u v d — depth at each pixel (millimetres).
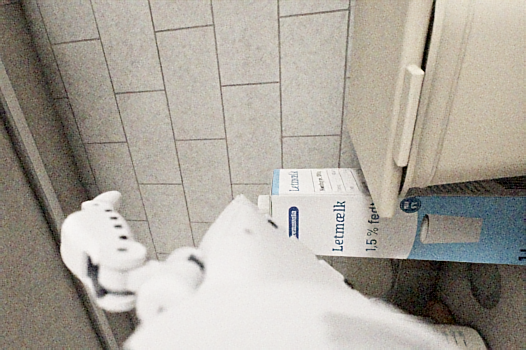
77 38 462
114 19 439
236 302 56
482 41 195
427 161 235
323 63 411
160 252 635
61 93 510
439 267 516
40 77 491
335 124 445
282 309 50
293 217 345
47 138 505
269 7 393
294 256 124
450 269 481
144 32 439
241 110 464
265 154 489
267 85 439
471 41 196
